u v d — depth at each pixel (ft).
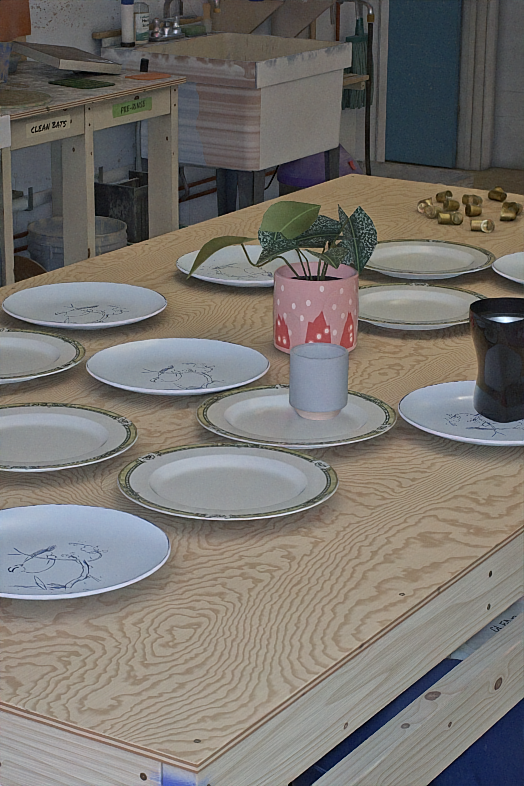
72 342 9.501
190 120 20.500
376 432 8.207
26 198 19.788
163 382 9.051
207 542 7.208
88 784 5.864
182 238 12.016
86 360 9.465
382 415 8.451
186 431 8.440
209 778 5.688
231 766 5.790
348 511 7.527
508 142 29.894
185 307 10.436
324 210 12.837
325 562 7.032
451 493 7.727
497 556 7.281
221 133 20.335
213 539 7.238
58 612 6.590
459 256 11.458
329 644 6.362
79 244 18.154
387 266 11.260
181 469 7.875
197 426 8.507
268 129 20.316
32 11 19.917
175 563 7.012
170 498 7.583
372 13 24.513
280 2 22.110
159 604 6.661
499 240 12.031
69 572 6.867
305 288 9.432
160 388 8.958
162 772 5.698
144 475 7.710
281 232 9.557
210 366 9.303
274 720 5.974
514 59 29.485
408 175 25.781
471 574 7.098
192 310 10.377
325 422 8.497
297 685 6.071
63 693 6.005
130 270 11.217
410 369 9.362
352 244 9.666
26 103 17.060
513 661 7.959
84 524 7.256
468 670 7.721
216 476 7.829
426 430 8.238
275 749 6.013
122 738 5.726
